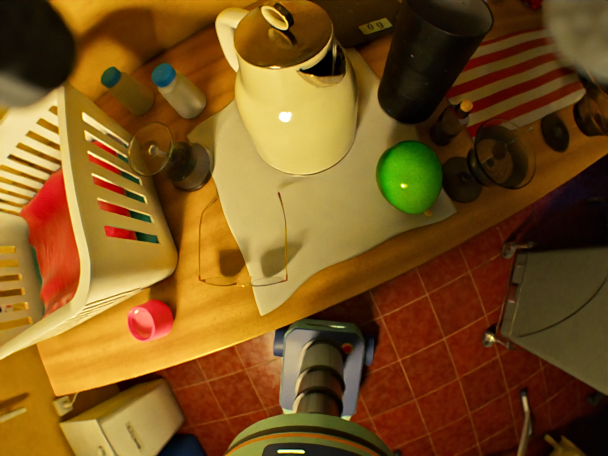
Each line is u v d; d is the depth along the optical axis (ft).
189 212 1.419
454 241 1.193
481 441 3.471
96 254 0.760
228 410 4.257
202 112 1.458
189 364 4.432
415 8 0.809
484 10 0.634
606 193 3.350
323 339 3.324
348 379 3.250
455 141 1.223
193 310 1.375
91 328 1.488
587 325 1.703
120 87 1.267
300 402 2.089
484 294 3.740
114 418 2.965
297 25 0.638
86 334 1.493
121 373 1.429
